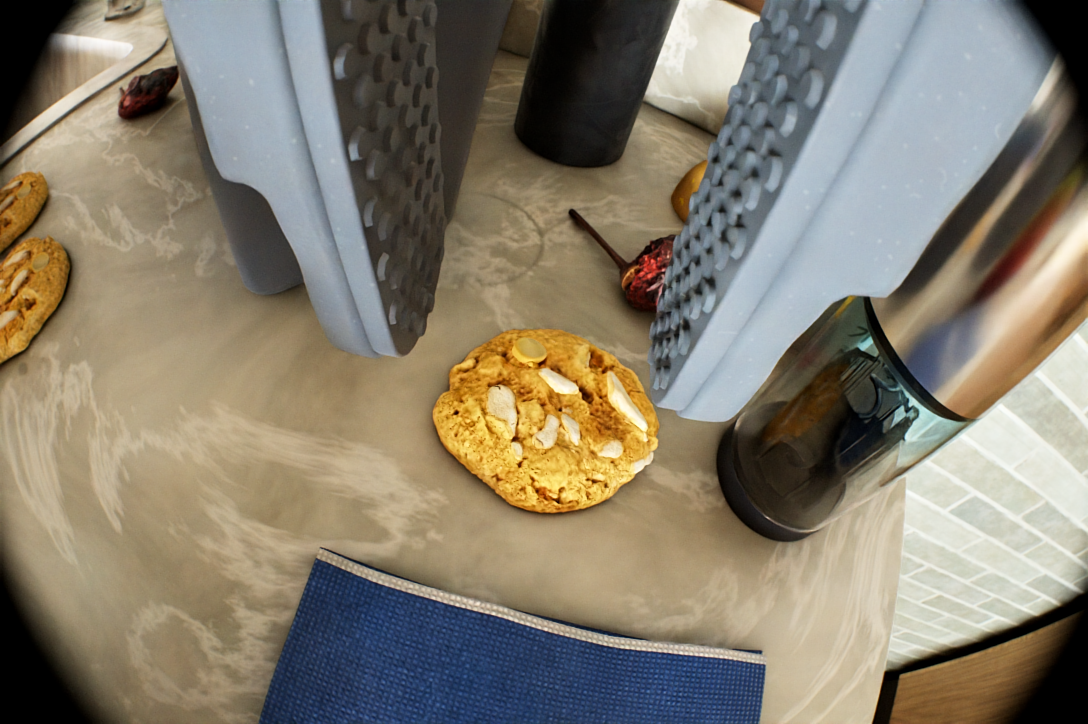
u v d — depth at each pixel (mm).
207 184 197
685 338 58
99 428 125
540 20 210
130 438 128
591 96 220
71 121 209
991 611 572
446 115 151
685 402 65
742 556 153
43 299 133
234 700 96
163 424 134
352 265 52
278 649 109
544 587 137
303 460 141
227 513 126
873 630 143
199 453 133
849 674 133
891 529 170
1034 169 58
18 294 127
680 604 141
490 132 258
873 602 150
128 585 103
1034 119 55
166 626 101
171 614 104
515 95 288
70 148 195
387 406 158
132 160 198
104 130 208
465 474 151
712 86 290
